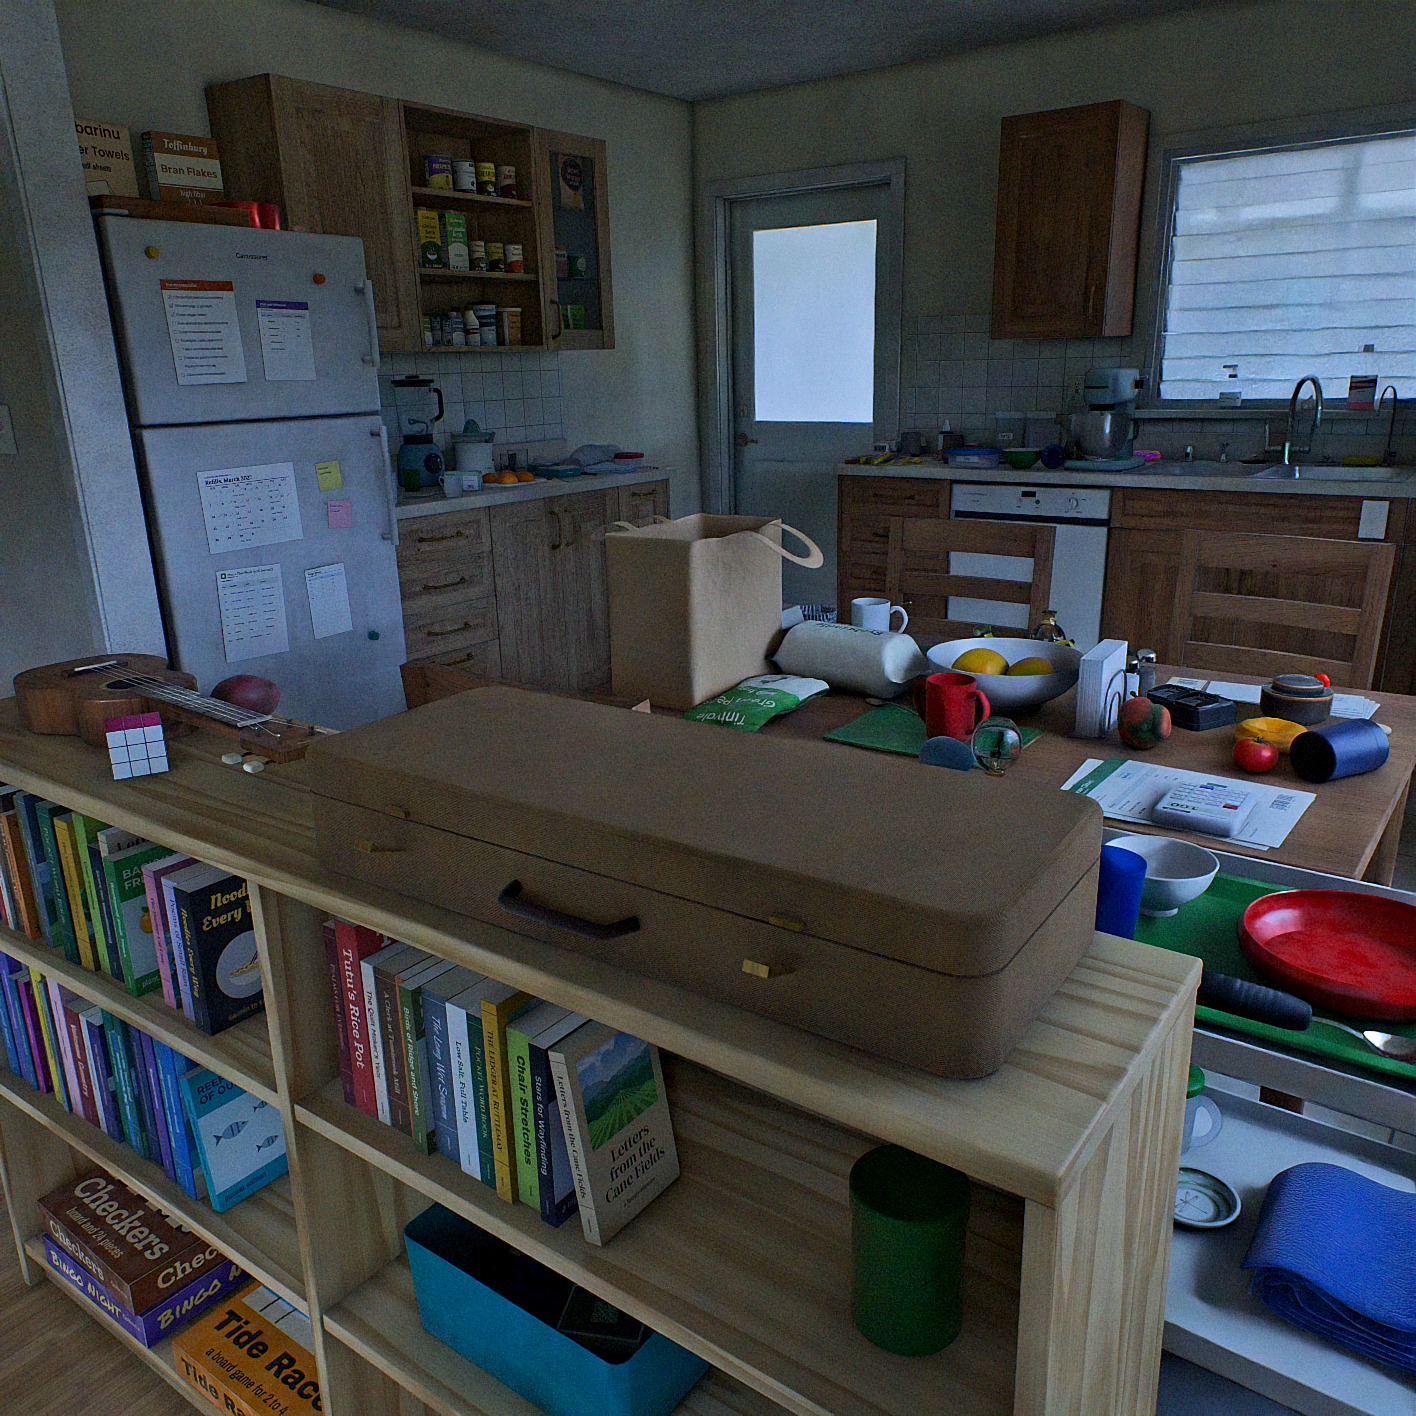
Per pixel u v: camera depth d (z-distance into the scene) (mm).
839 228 5197
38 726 1486
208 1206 1424
